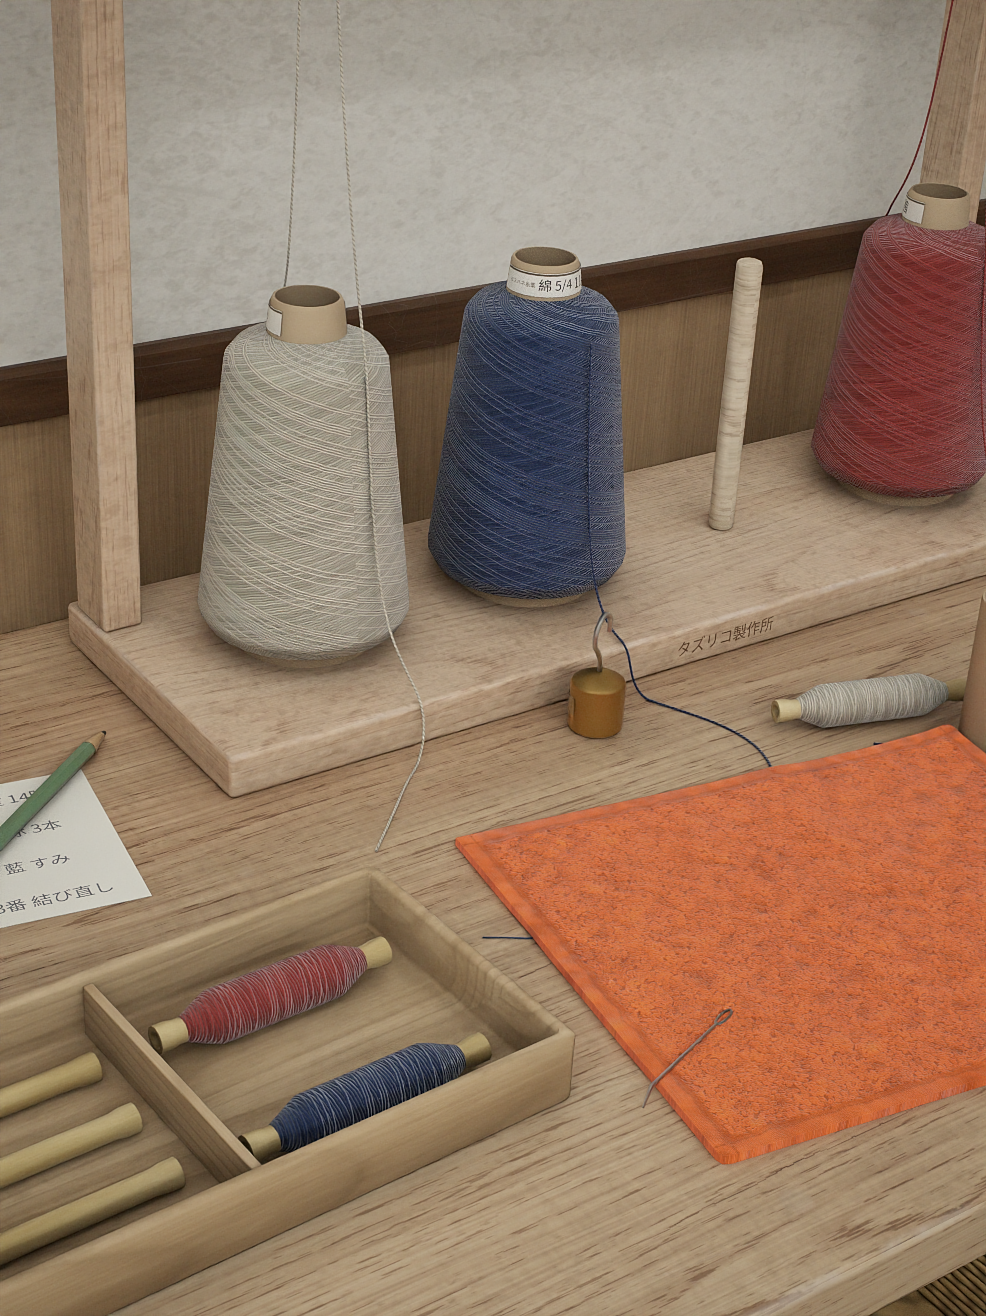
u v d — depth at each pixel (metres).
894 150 1.310
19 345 1.035
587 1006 0.832
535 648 1.040
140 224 1.044
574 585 1.059
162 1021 0.779
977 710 1.008
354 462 0.962
